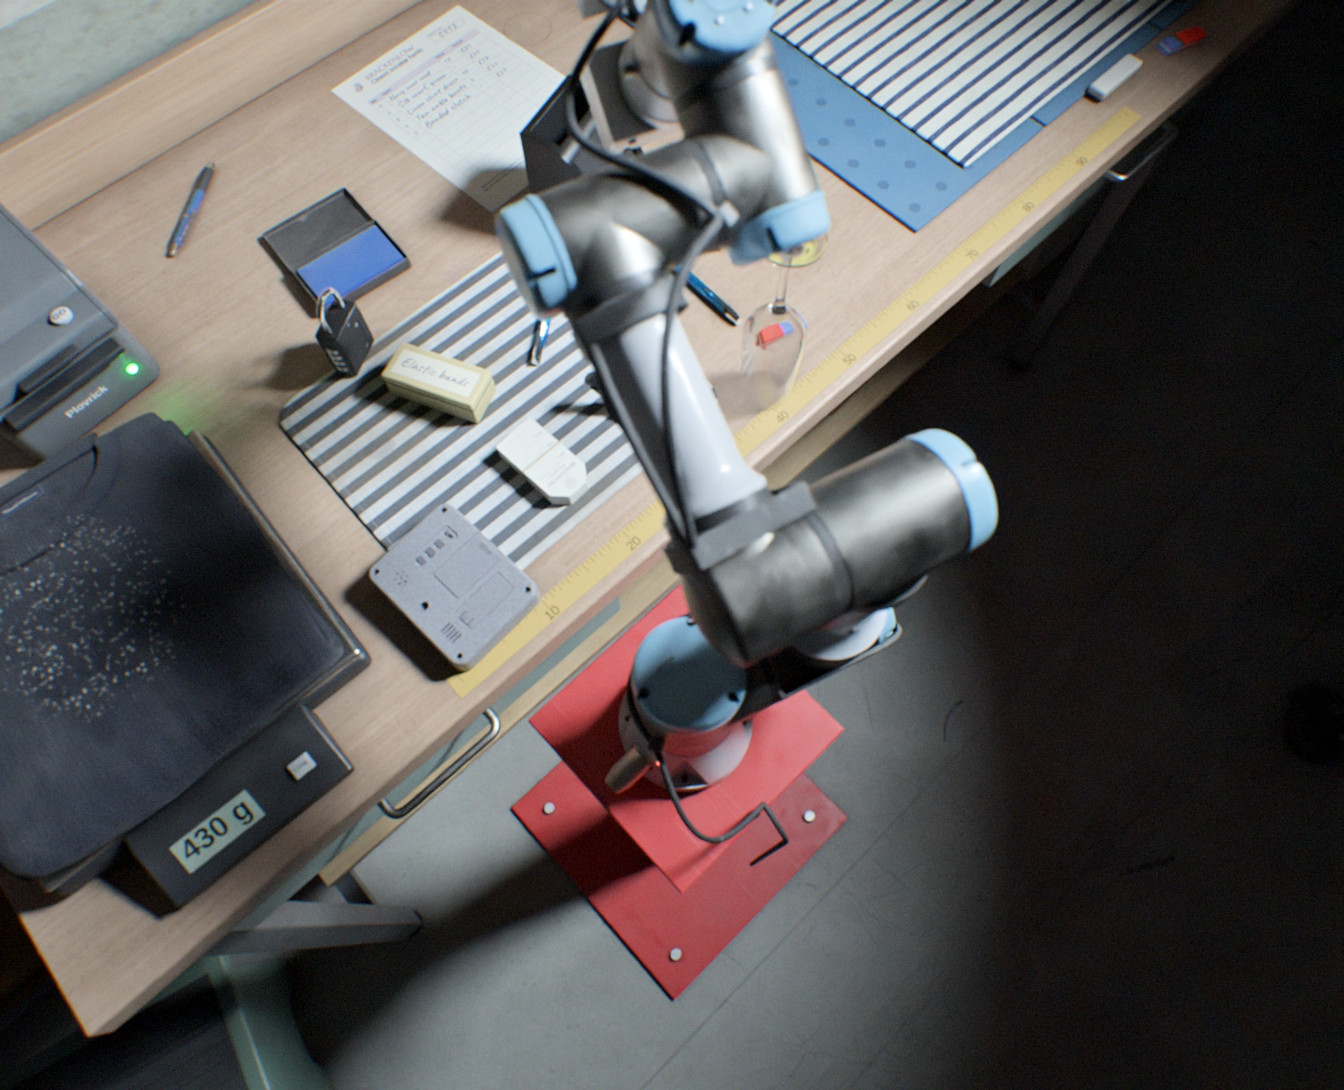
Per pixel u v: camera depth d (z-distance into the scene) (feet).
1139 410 6.250
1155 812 5.154
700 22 1.429
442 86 3.510
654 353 1.518
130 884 2.328
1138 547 5.830
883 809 5.196
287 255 3.166
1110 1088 4.601
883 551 1.540
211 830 2.280
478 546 2.591
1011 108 3.355
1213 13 3.600
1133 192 4.783
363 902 4.433
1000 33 3.528
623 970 4.877
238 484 2.688
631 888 5.010
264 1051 4.187
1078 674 5.495
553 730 2.816
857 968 4.857
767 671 2.249
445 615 2.514
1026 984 4.806
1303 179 7.085
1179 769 5.250
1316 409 6.226
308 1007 4.829
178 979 4.106
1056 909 4.955
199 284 3.134
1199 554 5.801
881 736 5.368
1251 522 5.886
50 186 3.184
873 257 3.122
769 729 2.804
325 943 3.708
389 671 2.551
